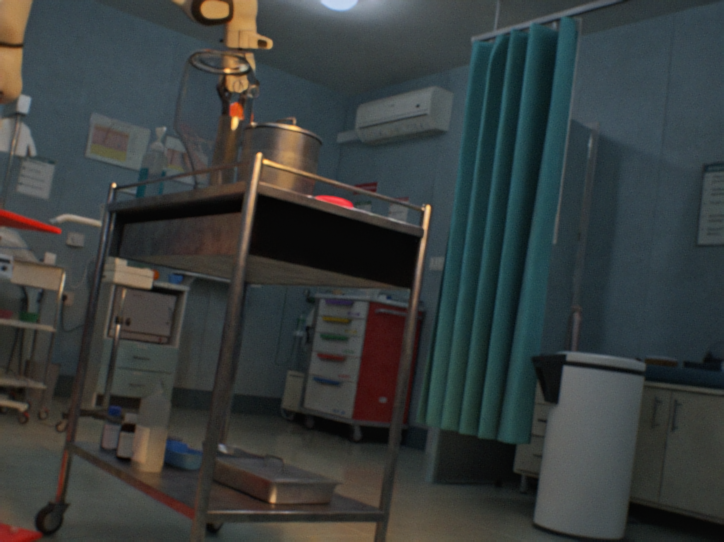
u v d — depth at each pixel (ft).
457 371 11.489
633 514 12.699
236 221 5.483
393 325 18.187
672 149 14.485
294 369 20.124
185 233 6.063
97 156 18.464
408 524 9.508
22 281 13.579
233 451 7.099
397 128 20.001
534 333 10.885
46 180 17.794
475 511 11.048
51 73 17.819
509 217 11.141
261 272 6.522
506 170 11.520
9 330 14.997
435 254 18.875
